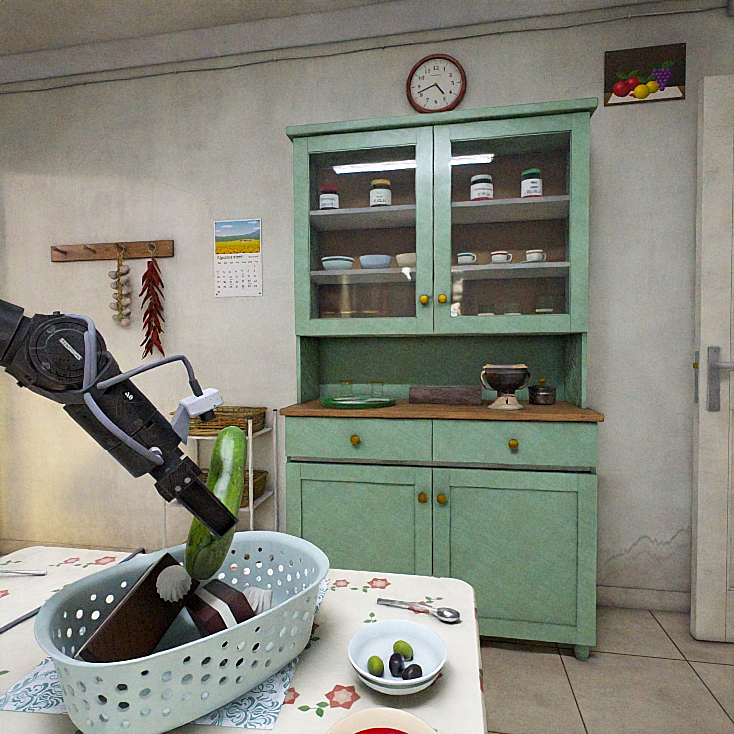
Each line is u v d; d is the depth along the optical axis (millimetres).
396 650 489
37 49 2270
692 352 1882
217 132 2212
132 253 2290
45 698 446
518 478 1610
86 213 2348
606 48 1904
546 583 1611
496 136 1706
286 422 1752
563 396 1962
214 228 2225
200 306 2254
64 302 2386
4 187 2429
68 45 2241
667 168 1878
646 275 1903
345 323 1824
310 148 1827
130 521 2356
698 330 1699
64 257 2358
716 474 1694
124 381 433
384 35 2057
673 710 1397
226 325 2233
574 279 1671
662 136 1878
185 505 419
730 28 1824
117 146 2307
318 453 1733
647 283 1904
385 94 2068
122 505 2362
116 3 1973
